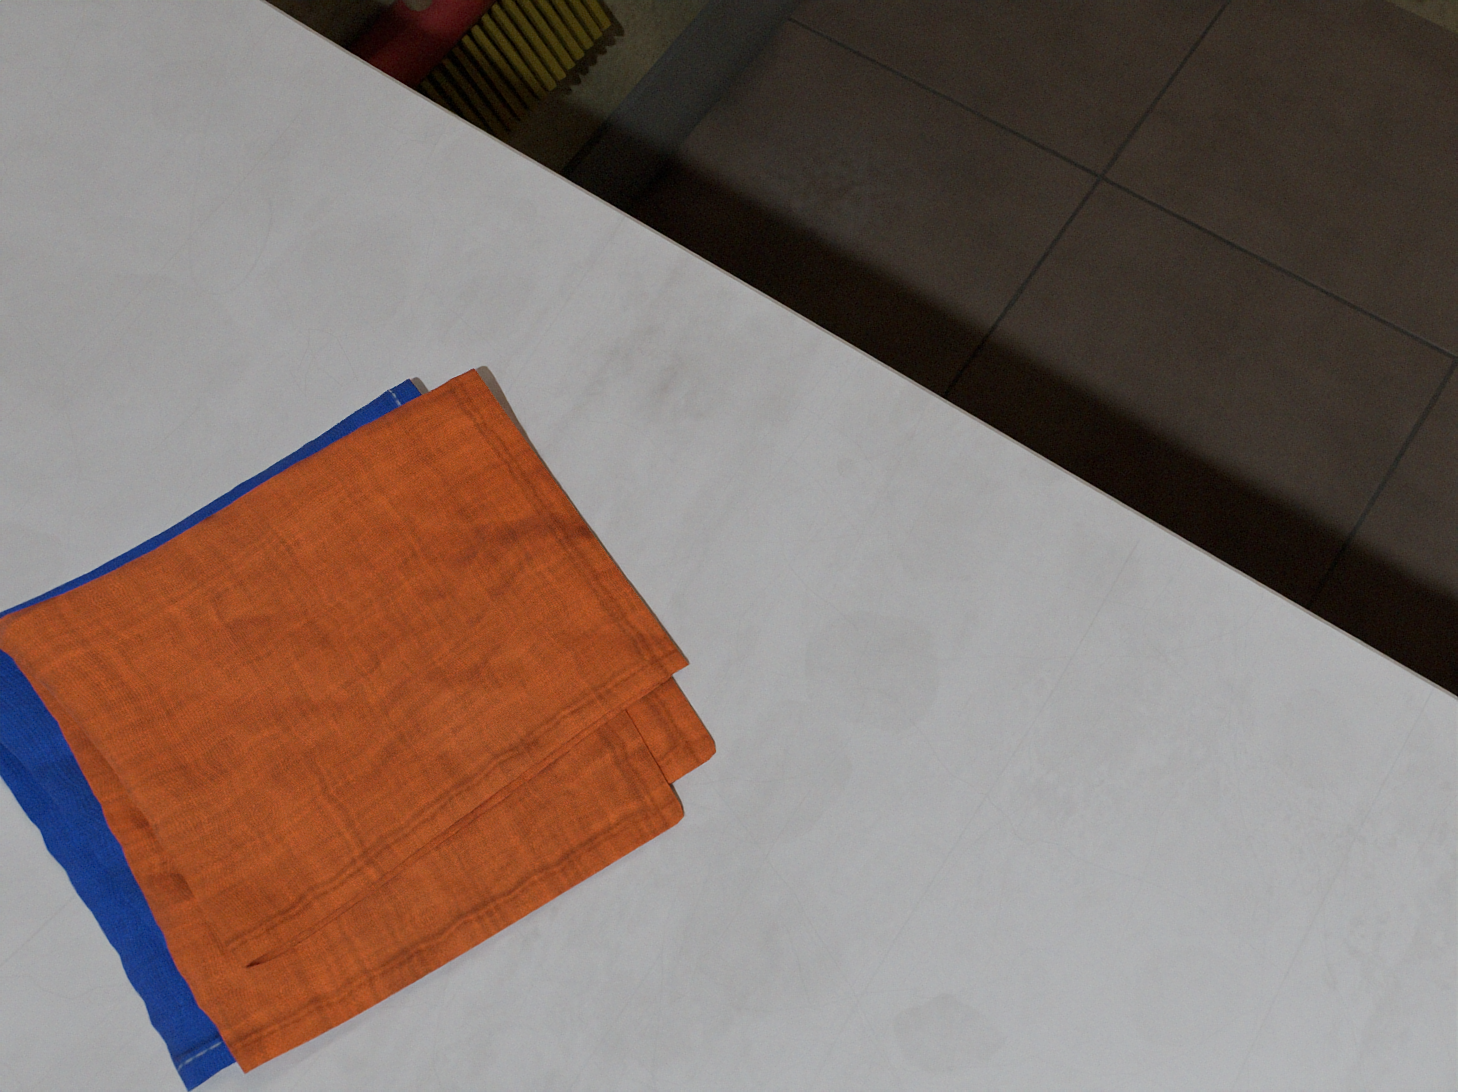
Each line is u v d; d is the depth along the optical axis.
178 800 0.319
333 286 0.377
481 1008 0.314
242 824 0.319
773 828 0.327
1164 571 0.346
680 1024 0.312
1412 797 0.326
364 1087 0.309
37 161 0.389
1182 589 0.344
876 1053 0.310
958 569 0.347
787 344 0.369
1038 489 0.354
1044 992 0.313
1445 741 0.330
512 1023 0.313
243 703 0.330
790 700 0.337
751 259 1.323
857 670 0.339
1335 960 0.314
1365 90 1.373
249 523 0.340
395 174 0.389
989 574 0.346
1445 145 1.350
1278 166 1.346
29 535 0.354
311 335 0.372
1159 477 1.241
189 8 0.406
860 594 0.345
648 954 0.318
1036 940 0.317
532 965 0.317
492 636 0.334
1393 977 0.313
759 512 0.353
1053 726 0.333
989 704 0.335
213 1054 0.309
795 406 0.363
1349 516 1.225
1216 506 1.231
